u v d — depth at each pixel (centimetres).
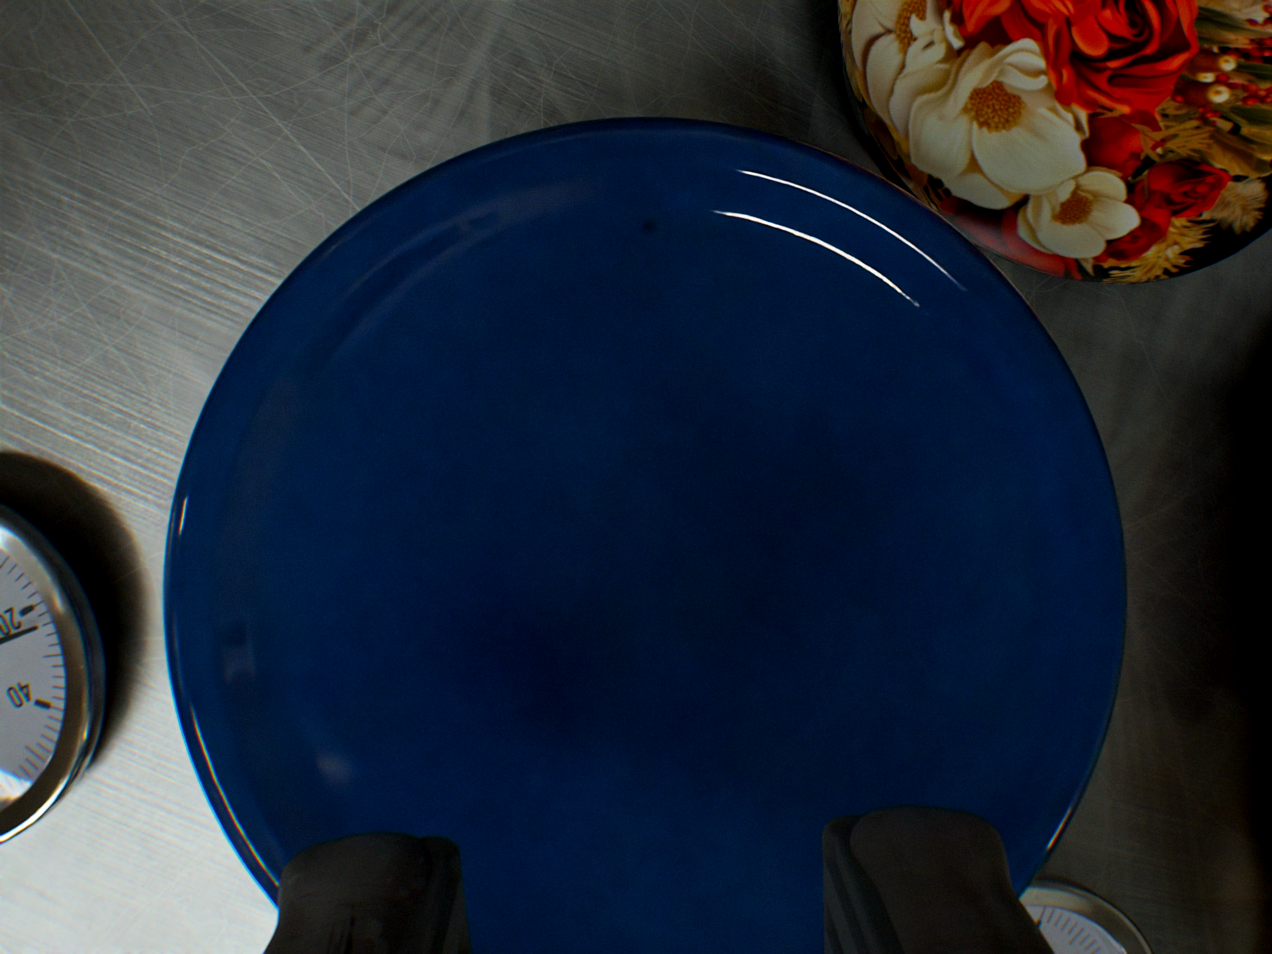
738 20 27.0
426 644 14.4
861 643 15.4
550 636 14.7
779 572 15.4
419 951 8.2
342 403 14.7
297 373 14.5
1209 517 26.9
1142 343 27.4
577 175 15.6
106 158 23.7
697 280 15.9
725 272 16.0
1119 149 20.1
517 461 15.0
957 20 20.7
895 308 16.4
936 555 15.8
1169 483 26.8
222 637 13.6
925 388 16.2
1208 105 18.9
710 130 16.0
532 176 15.5
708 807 14.6
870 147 26.5
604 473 15.2
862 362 16.1
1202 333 27.7
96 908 20.7
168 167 23.9
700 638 15.0
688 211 16.0
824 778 15.0
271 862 13.1
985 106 20.8
